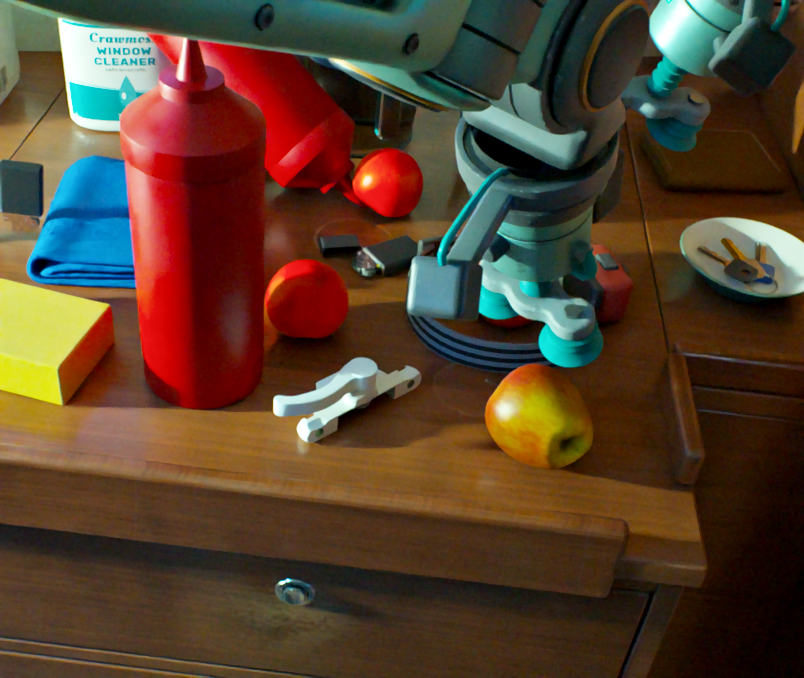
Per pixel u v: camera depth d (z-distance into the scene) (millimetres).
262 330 664
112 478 590
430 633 676
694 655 913
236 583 661
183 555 648
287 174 828
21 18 1024
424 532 596
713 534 813
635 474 650
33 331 658
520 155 479
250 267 612
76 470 589
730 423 739
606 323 769
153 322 626
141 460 596
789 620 852
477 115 442
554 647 674
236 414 661
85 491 599
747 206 919
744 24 453
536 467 647
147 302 621
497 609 655
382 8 271
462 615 661
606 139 426
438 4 283
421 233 842
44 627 710
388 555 611
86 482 594
